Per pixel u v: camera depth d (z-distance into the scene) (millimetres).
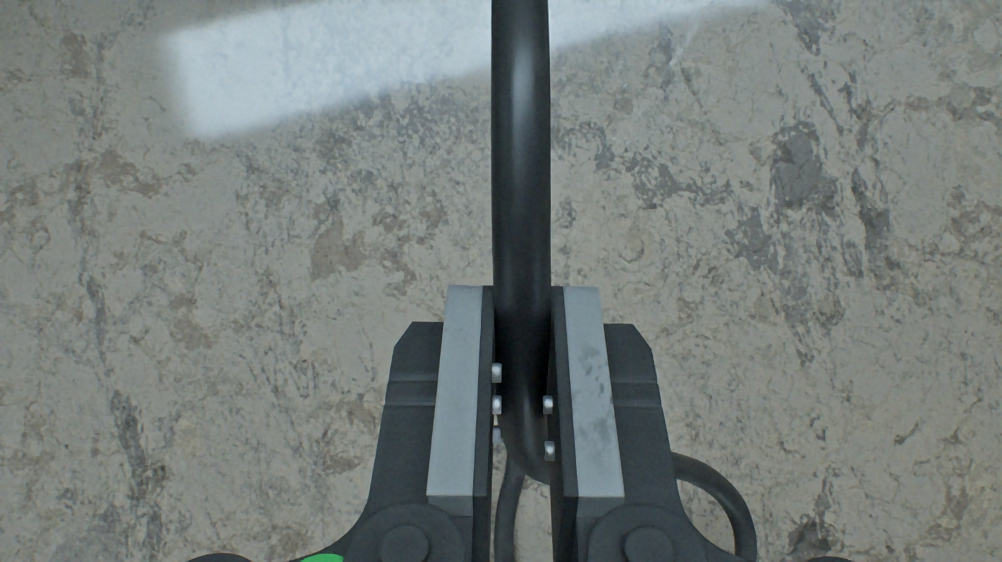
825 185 309
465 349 97
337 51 312
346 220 310
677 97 311
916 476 304
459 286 108
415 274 309
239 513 305
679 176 310
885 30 311
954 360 306
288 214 310
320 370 307
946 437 305
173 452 307
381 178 310
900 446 305
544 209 98
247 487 306
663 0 312
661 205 309
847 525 304
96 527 306
